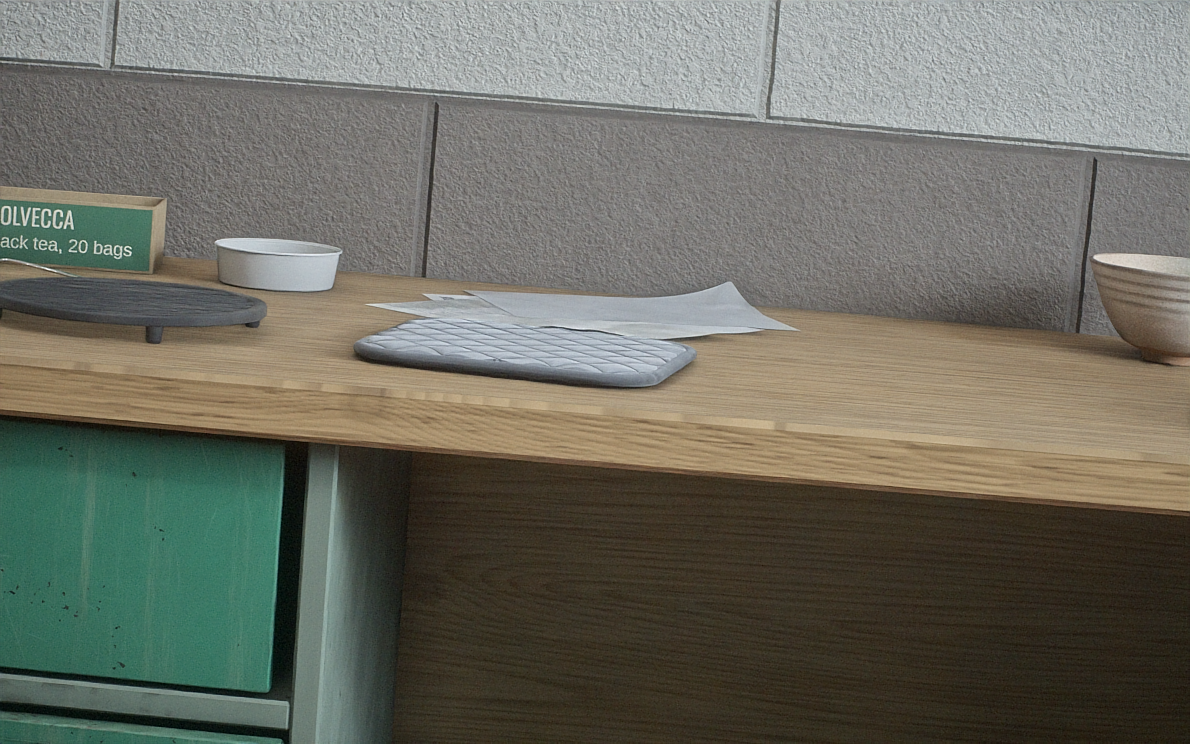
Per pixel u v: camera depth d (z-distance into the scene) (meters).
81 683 1.775
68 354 1.752
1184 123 2.258
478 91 2.276
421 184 2.287
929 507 2.290
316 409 1.720
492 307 2.130
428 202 2.289
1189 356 2.121
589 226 2.286
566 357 1.827
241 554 1.759
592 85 2.272
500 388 1.757
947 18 2.255
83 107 2.289
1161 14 2.247
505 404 1.717
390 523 2.150
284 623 1.891
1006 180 2.269
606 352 1.864
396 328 1.900
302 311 2.033
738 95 2.269
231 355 1.802
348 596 1.883
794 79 2.265
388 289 2.197
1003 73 2.259
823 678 2.311
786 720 2.317
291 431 1.722
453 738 2.329
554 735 2.326
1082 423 1.805
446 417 1.718
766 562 2.301
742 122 2.271
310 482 1.752
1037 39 2.254
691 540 2.301
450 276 2.296
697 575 2.304
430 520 2.306
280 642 1.918
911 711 2.312
